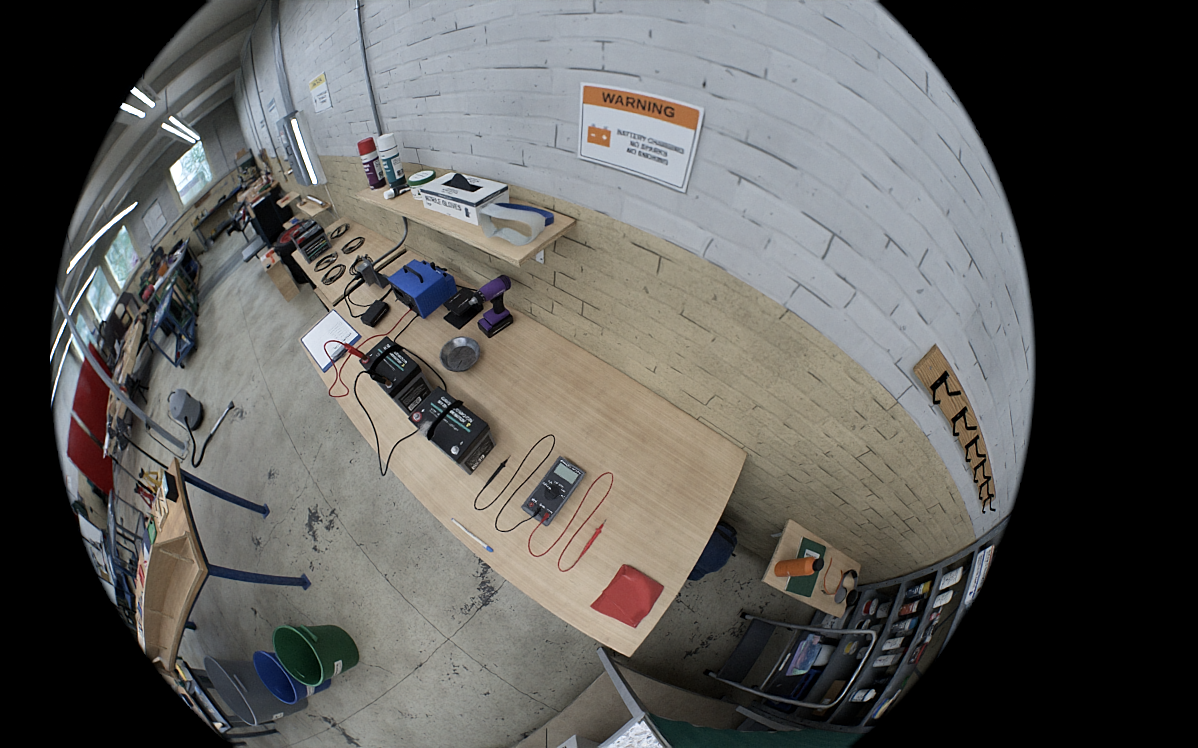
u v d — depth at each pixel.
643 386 1.030
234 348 2.282
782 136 0.298
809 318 0.478
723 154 0.398
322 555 1.339
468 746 0.670
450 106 0.662
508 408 0.993
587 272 0.847
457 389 1.033
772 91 0.249
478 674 1.027
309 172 1.500
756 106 0.290
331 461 1.700
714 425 0.917
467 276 1.308
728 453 0.880
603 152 0.542
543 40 0.394
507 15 0.362
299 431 1.806
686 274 0.640
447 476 0.866
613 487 0.844
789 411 0.657
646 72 0.360
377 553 1.399
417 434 0.940
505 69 0.494
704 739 0.231
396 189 0.843
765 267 0.491
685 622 1.160
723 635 1.065
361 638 1.068
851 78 0.112
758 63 0.224
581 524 0.787
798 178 0.329
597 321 0.968
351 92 0.801
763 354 0.623
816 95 0.195
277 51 0.669
